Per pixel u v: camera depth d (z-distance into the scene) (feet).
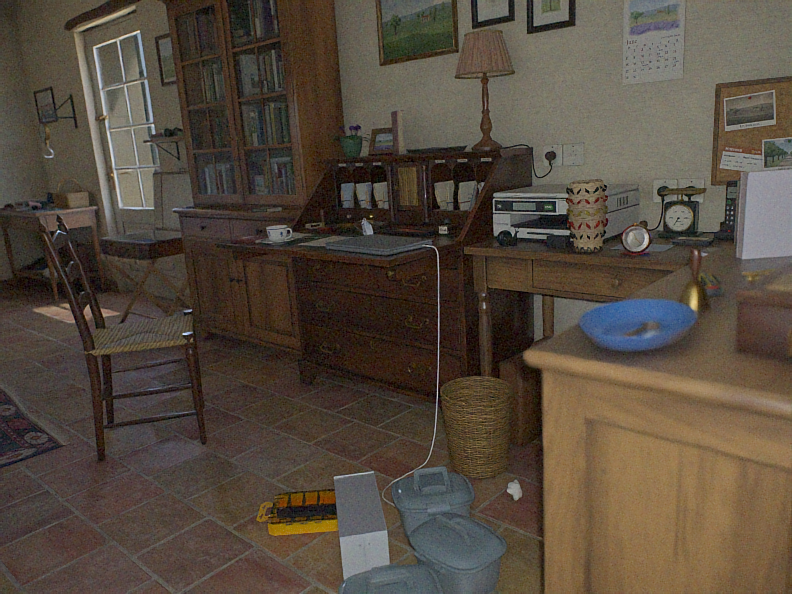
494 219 7.579
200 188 12.410
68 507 6.993
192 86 12.240
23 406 10.034
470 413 6.732
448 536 5.279
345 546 5.105
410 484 6.127
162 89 14.368
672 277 4.171
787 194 4.488
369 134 10.417
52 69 18.051
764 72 6.538
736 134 6.787
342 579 5.530
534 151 8.484
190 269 12.583
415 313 8.275
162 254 12.939
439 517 5.317
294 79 9.824
